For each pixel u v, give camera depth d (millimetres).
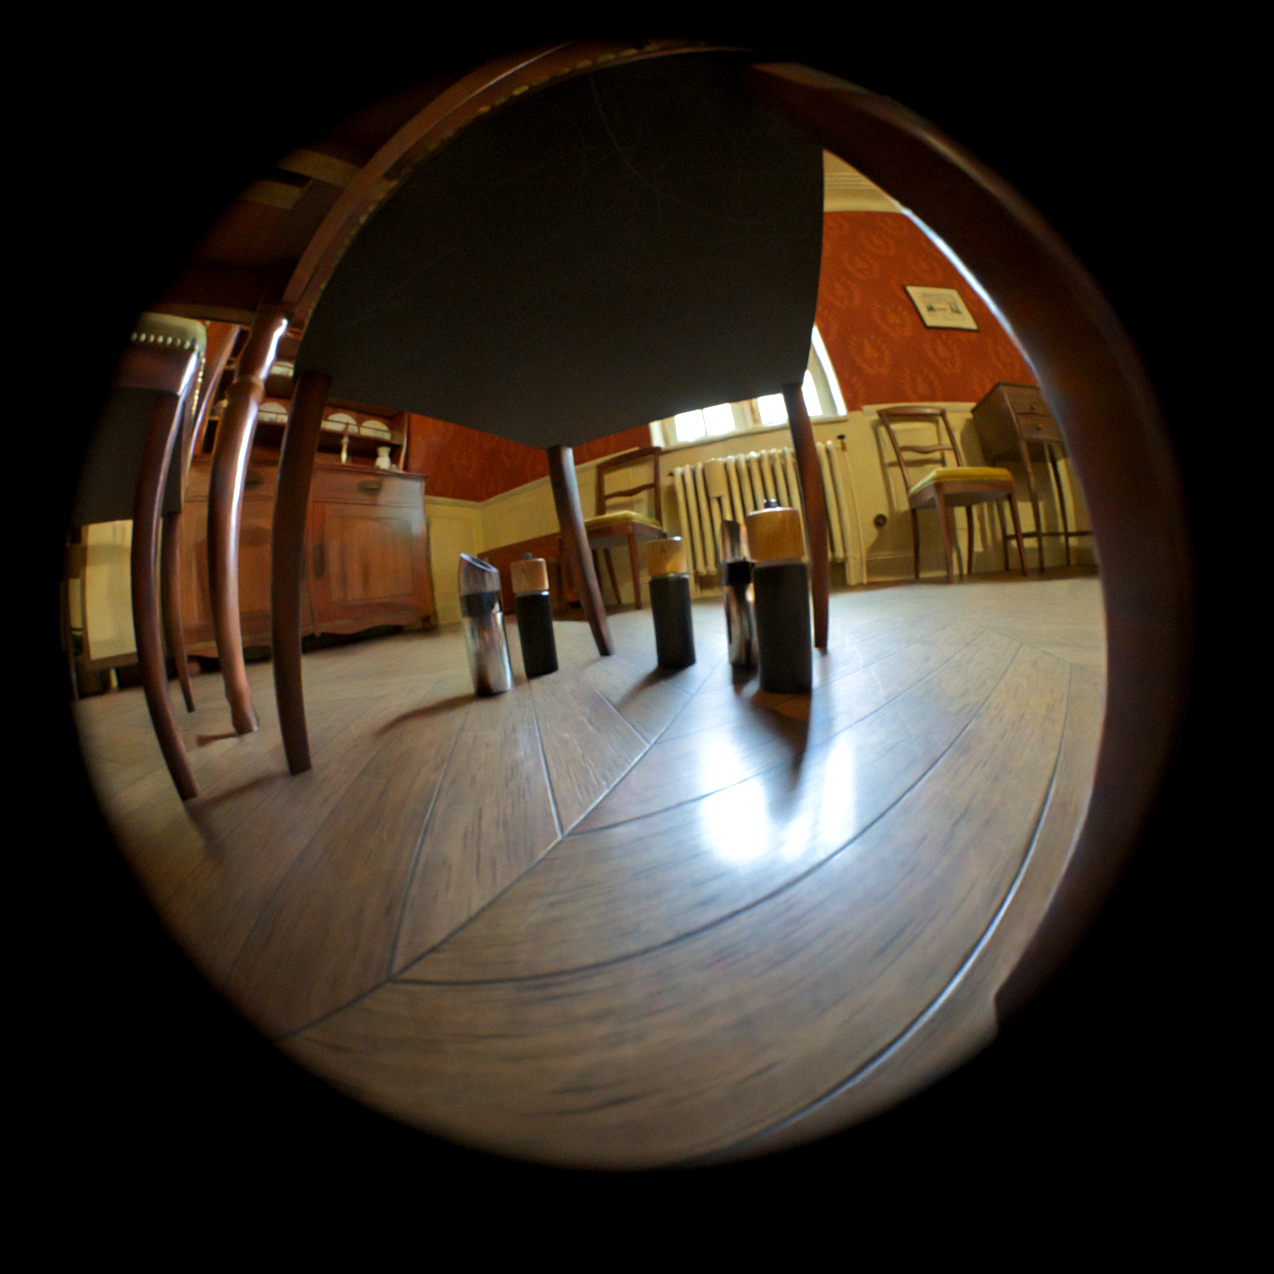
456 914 85
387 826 134
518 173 73
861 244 1088
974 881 50
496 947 72
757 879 98
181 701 277
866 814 114
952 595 664
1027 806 62
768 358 290
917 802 107
